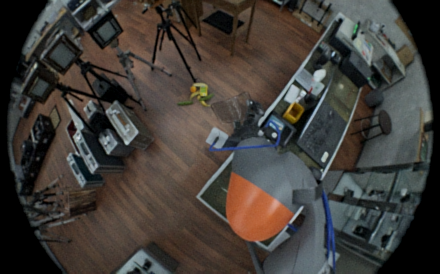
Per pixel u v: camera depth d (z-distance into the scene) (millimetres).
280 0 1982
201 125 1712
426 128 530
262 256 1379
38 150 1404
